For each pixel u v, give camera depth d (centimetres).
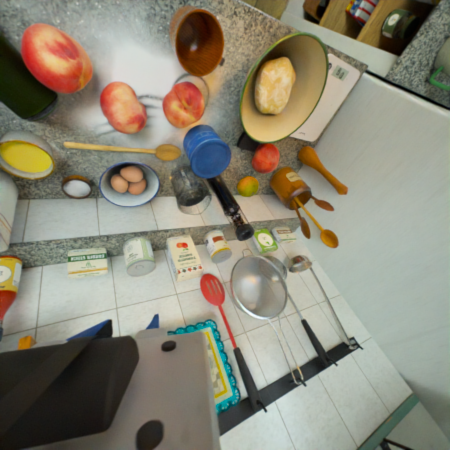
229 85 53.5
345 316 72.9
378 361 65.5
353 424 52.0
